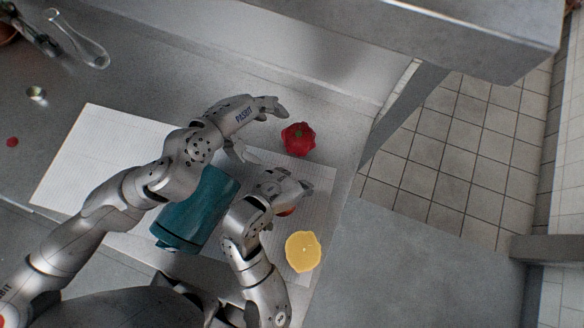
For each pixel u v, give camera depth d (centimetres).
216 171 50.3
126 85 68.7
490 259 140.6
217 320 67.8
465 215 147.6
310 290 54.1
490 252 141.7
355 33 14.9
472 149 159.5
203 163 34.8
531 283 133.2
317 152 63.2
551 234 122.0
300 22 48.3
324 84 61.9
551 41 11.7
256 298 39.7
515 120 165.4
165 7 59.8
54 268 34.7
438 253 141.5
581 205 123.8
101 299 39.2
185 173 31.8
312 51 54.1
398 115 63.4
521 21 12.0
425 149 159.5
